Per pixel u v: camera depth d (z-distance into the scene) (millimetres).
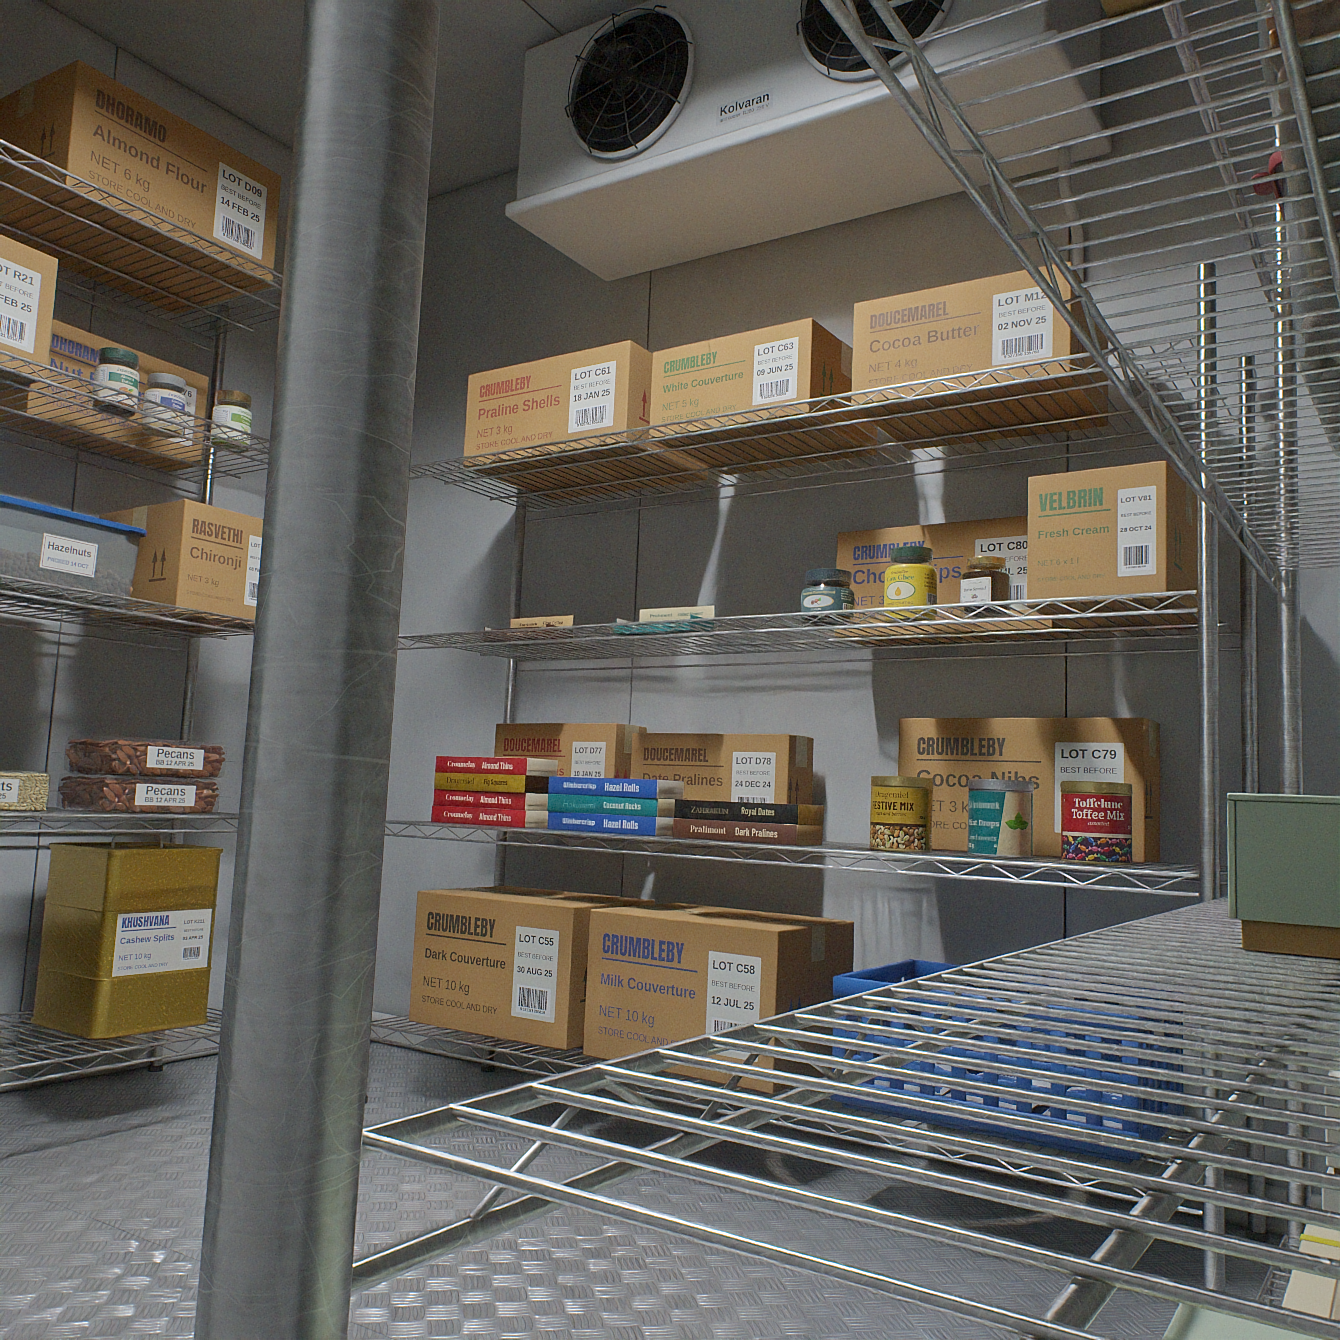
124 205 2166
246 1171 191
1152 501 1702
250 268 2395
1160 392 871
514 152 2974
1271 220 2036
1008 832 1835
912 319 1959
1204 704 1588
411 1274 1545
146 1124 2164
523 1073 2674
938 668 2269
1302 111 511
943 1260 1672
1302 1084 1385
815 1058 318
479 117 2828
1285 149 551
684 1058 310
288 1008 194
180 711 2700
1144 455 2105
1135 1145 248
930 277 2374
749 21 2196
